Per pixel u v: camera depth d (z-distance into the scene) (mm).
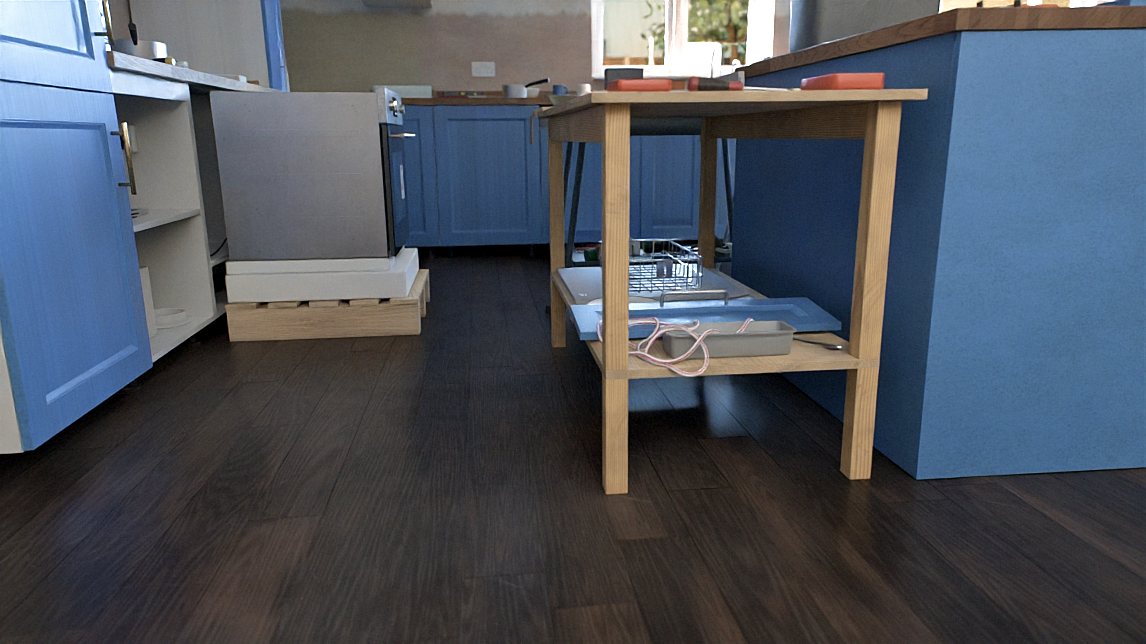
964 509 1507
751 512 1496
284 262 2787
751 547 1370
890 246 1694
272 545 1395
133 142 2577
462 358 2548
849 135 1620
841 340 1724
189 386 2292
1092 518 1474
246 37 3684
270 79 3738
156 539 1425
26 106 1651
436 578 1283
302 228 2773
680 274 2465
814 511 1499
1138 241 1568
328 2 4788
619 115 1407
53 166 1757
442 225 4560
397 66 4917
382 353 2617
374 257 2846
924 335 1578
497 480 1643
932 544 1380
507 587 1255
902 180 1638
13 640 1152
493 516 1488
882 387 1750
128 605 1228
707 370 1540
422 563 1329
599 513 1496
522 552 1359
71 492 1620
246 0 3650
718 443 1829
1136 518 1475
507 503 1540
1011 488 1595
